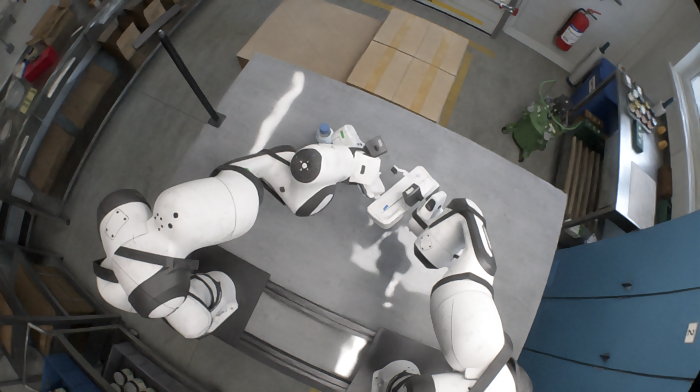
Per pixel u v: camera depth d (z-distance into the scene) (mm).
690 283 513
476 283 490
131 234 396
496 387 366
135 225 407
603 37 1787
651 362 541
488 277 514
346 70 1710
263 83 1294
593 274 1152
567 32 1887
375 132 1243
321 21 1810
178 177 1176
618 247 1040
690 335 409
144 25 2099
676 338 474
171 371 1480
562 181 1831
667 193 1084
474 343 387
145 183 1981
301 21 1808
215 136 1225
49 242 1819
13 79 1244
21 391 660
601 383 738
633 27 1468
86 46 1418
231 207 477
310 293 1079
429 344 1037
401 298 1081
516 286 1095
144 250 396
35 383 829
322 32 1784
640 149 1190
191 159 1197
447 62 1570
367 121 1255
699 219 554
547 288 1499
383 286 1091
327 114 1259
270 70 1312
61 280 1546
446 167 1213
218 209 456
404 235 1141
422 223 794
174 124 2103
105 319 1545
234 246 1114
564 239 1727
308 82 1298
